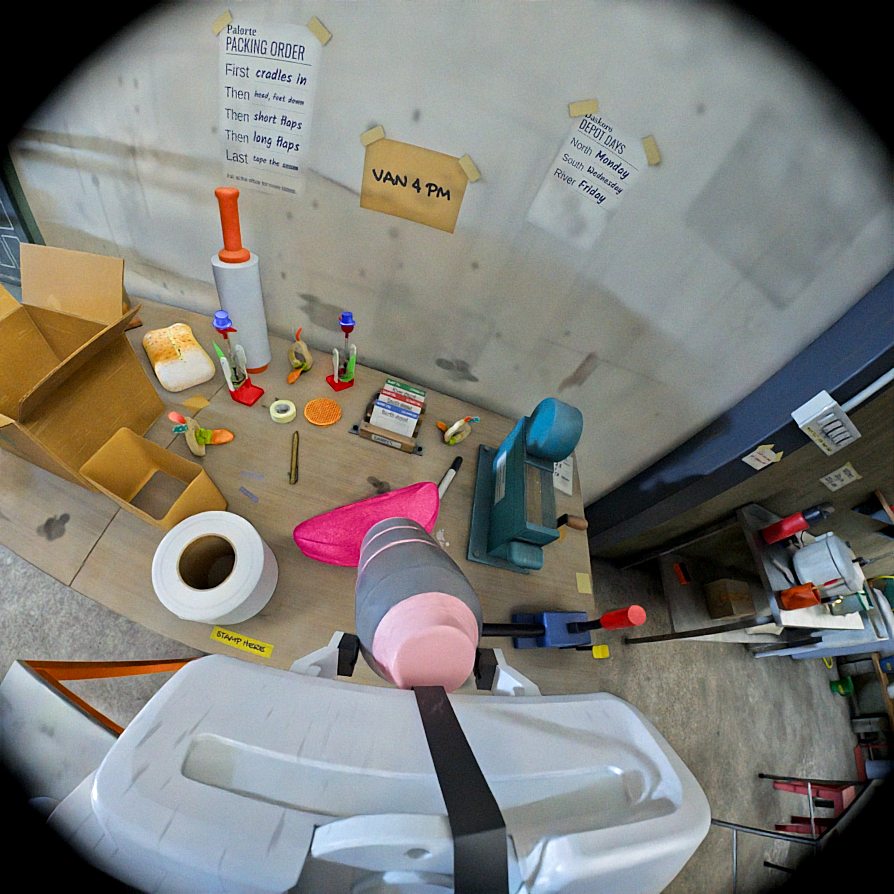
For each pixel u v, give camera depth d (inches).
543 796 2.57
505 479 24.01
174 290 25.67
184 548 12.78
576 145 13.93
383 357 30.33
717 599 49.82
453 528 23.54
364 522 16.52
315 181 17.56
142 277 24.31
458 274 22.41
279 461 21.70
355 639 5.68
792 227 13.26
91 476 12.45
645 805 2.22
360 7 8.84
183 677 3.17
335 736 3.04
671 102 10.58
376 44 10.58
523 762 3.00
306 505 20.55
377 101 13.29
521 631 18.00
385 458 25.21
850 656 76.54
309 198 18.58
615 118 12.20
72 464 12.69
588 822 2.10
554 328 24.77
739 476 27.27
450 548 22.45
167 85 10.97
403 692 4.08
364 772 2.67
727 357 22.81
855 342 14.94
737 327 20.42
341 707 3.53
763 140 10.19
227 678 3.46
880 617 43.02
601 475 40.39
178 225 20.02
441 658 5.04
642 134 12.48
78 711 8.26
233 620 13.81
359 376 29.89
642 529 39.83
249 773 2.29
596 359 26.38
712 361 23.57
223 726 2.70
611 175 14.84
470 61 11.13
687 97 10.07
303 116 13.92
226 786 2.05
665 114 11.20
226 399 23.01
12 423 8.61
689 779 2.35
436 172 16.61
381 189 17.82
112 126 12.28
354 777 2.60
